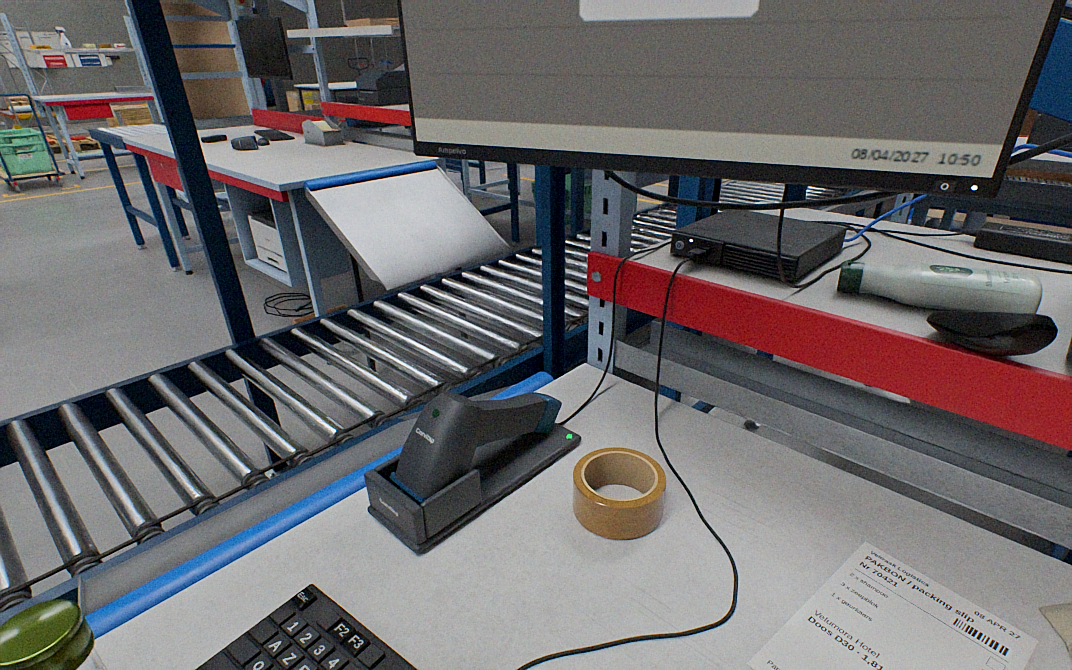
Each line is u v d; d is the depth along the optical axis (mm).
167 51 1423
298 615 510
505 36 548
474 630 516
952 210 2614
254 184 2383
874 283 677
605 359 918
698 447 748
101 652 500
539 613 531
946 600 540
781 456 731
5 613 929
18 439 1337
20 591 974
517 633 513
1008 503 602
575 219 2788
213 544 777
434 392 1552
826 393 797
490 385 1630
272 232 2625
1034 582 558
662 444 755
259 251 2816
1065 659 488
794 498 663
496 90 576
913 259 817
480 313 1974
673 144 529
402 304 2105
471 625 521
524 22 535
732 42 474
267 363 1837
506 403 690
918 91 438
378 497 612
